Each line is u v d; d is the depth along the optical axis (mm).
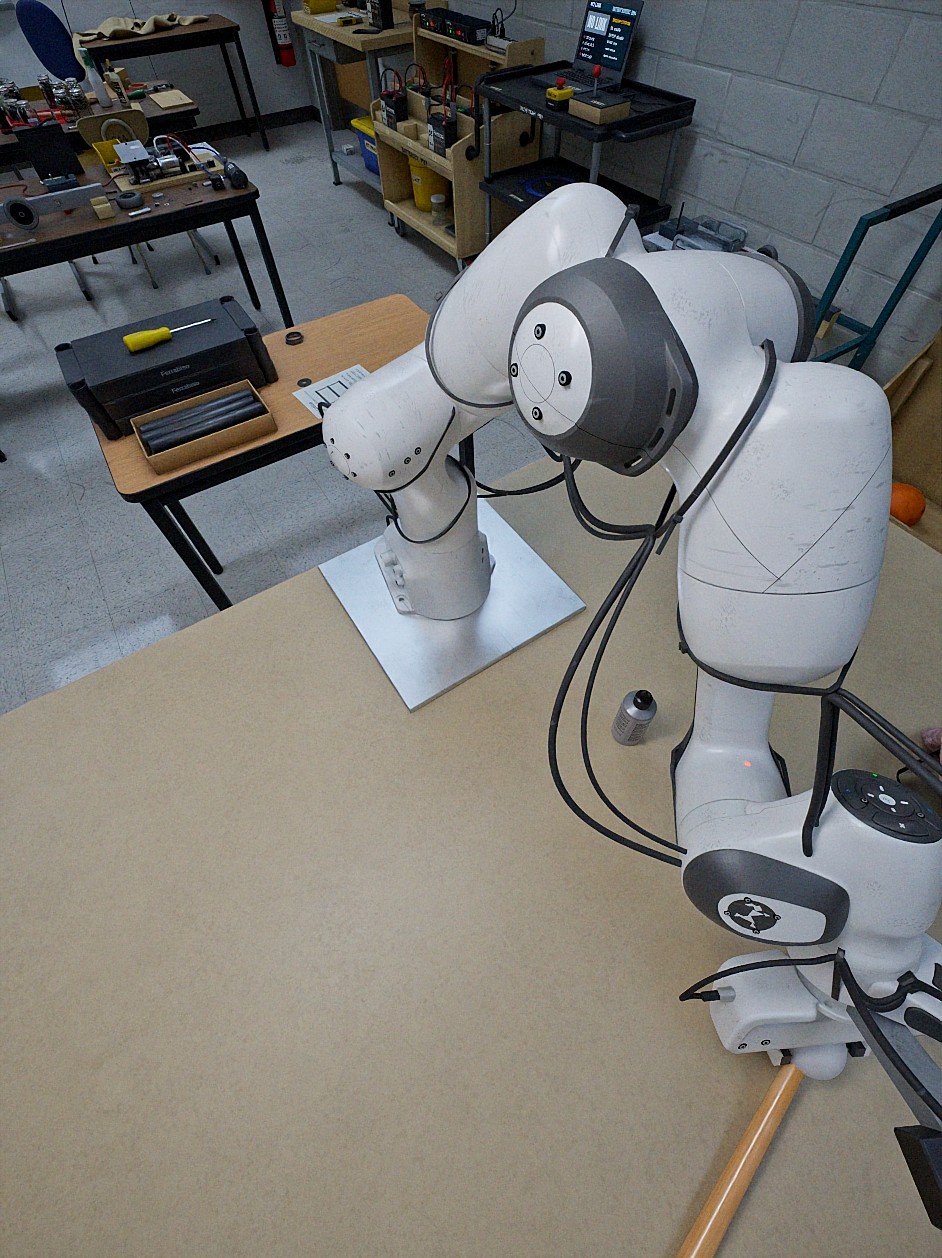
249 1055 562
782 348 331
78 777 735
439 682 785
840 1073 540
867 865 371
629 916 622
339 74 4708
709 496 301
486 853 664
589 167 2824
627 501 998
